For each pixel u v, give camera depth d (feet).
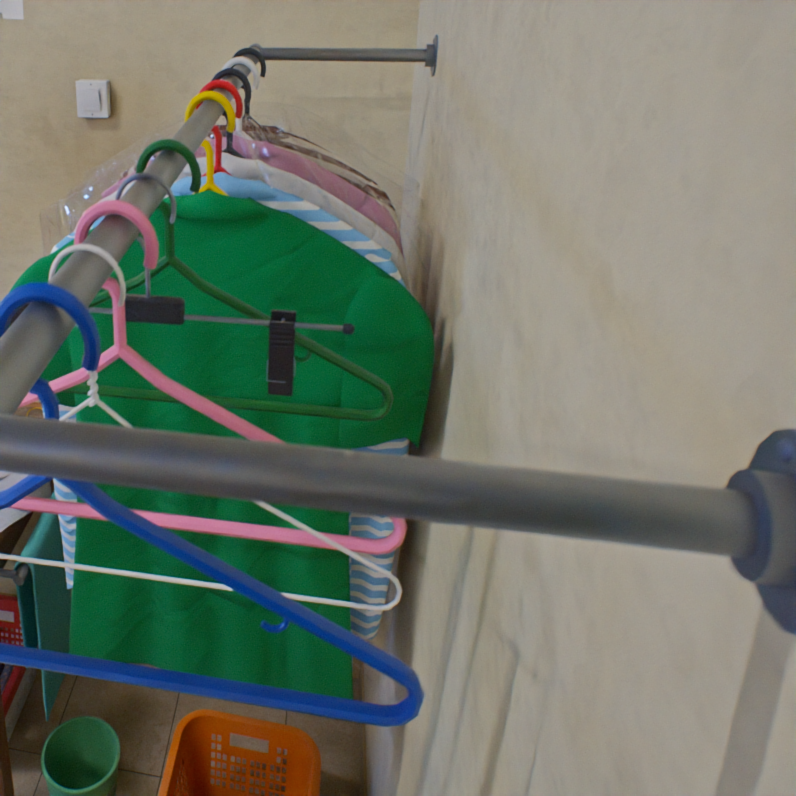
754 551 0.811
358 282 2.957
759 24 0.959
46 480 1.391
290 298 3.023
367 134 5.450
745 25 0.991
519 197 2.128
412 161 5.030
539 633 1.727
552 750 1.594
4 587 7.636
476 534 2.446
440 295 3.488
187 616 3.710
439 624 3.039
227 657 3.814
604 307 1.436
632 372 1.291
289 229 2.943
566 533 0.851
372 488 0.878
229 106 2.855
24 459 0.958
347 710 1.443
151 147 2.182
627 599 1.261
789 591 0.816
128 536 3.643
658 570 1.154
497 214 2.396
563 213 1.720
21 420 0.977
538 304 1.881
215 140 3.167
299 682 3.731
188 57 5.510
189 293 3.094
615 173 1.418
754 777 0.882
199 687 1.494
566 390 1.631
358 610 3.820
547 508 0.843
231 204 2.939
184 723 5.890
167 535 1.396
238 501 3.396
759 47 0.956
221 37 5.418
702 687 1.008
